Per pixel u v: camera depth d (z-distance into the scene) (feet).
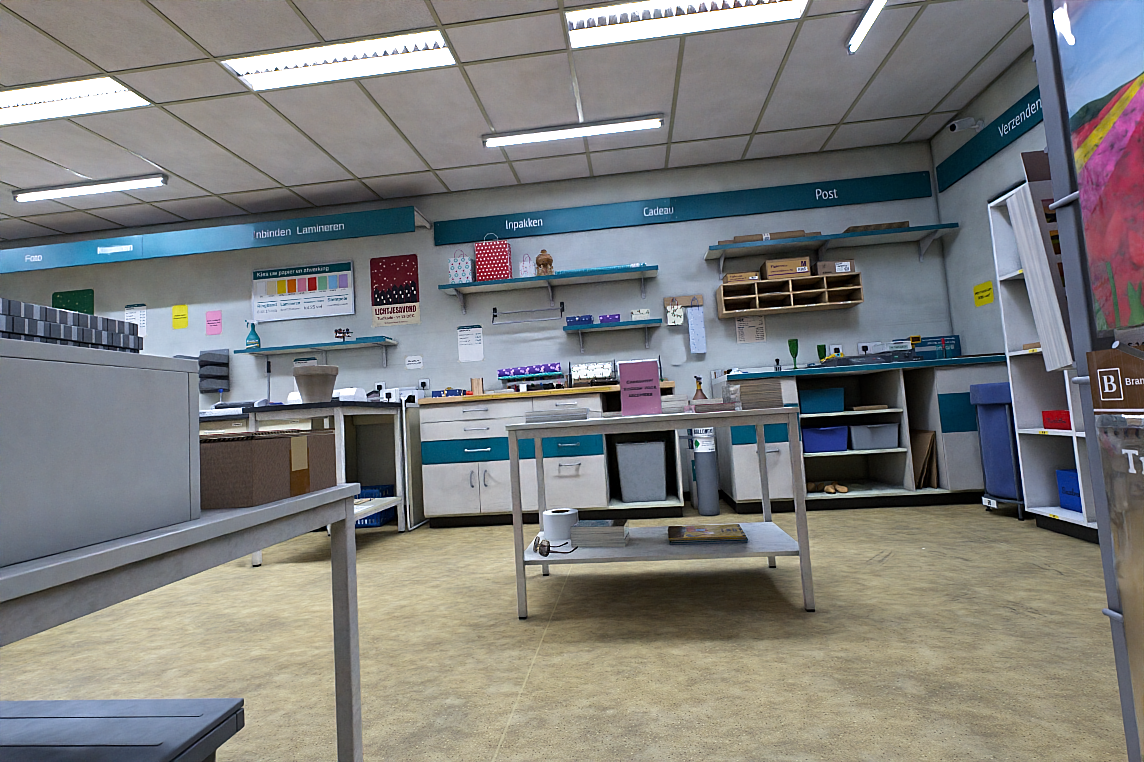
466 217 15.404
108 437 1.831
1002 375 11.500
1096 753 3.583
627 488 12.548
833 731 4.001
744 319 14.381
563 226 15.018
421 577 8.704
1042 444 9.438
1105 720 3.924
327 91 10.507
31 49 8.900
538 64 10.107
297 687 5.231
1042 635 5.312
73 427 1.720
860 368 11.738
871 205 14.239
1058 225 1.621
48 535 1.625
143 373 1.980
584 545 7.232
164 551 1.861
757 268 14.446
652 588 7.448
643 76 10.677
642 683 4.882
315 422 13.376
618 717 4.365
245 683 5.386
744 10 9.309
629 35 9.543
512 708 4.603
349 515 3.105
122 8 8.181
